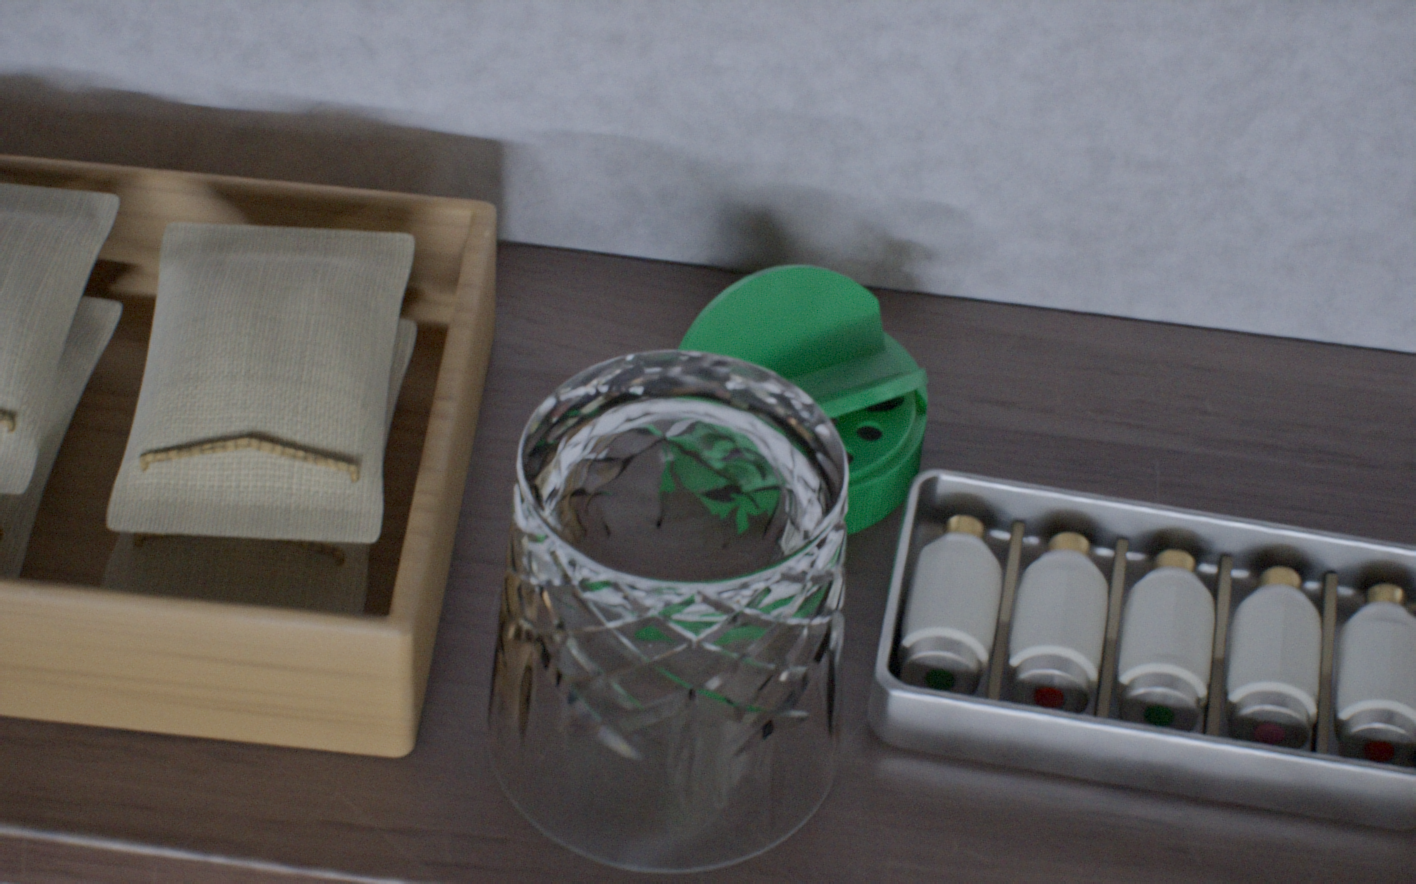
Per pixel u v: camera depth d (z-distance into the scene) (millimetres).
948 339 886
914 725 774
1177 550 809
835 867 757
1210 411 872
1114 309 897
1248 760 763
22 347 771
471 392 826
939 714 770
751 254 899
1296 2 819
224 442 752
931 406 867
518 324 880
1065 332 890
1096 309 898
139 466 755
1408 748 770
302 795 763
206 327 771
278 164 896
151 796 760
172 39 869
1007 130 858
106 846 750
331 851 752
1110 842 767
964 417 865
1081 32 834
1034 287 895
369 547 813
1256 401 876
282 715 764
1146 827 771
